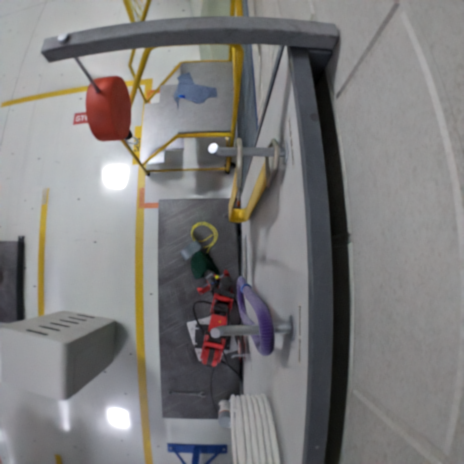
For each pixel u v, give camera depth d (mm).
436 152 187
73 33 330
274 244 563
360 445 278
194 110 1723
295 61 352
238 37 341
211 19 329
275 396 516
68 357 1441
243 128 1900
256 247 844
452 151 172
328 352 302
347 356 352
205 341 1018
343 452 324
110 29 329
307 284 344
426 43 176
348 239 375
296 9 505
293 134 392
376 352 278
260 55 1023
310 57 369
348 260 366
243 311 853
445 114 174
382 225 279
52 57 344
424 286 207
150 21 330
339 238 406
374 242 296
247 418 479
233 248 1459
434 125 185
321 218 323
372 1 233
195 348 1379
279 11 651
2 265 2238
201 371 1377
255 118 1272
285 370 445
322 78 421
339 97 373
